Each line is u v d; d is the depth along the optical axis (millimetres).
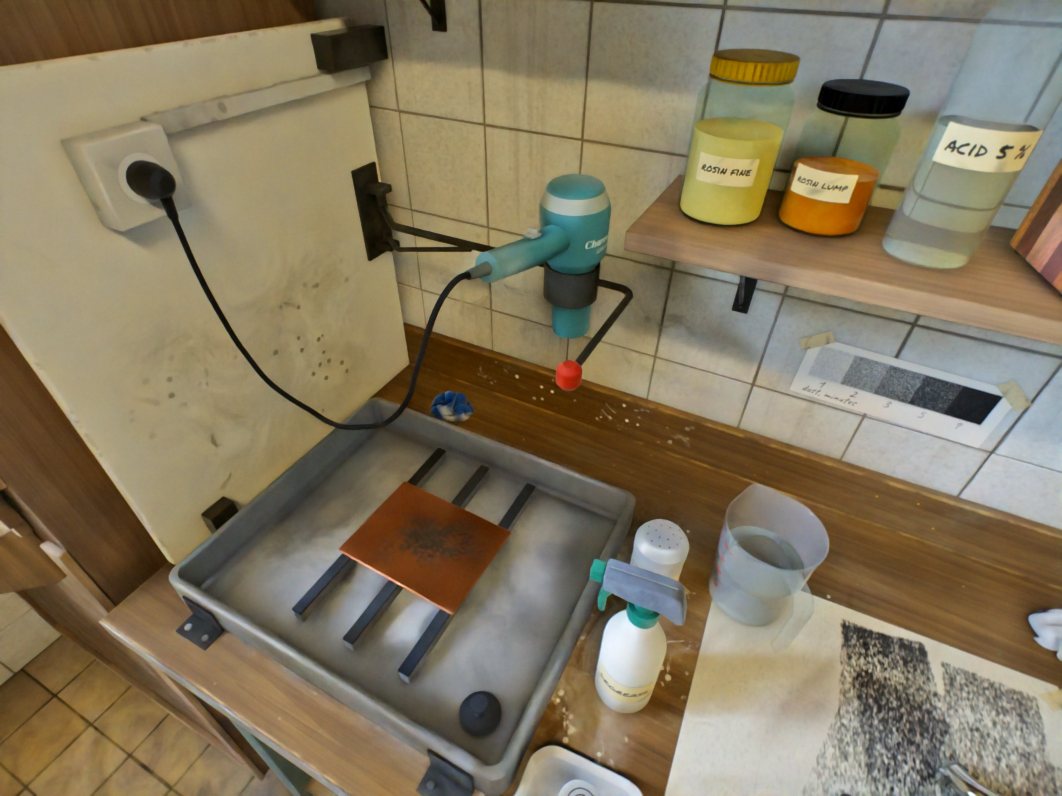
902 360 728
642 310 865
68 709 1501
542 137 781
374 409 1002
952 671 700
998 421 717
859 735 643
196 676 686
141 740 1446
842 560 821
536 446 994
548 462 879
